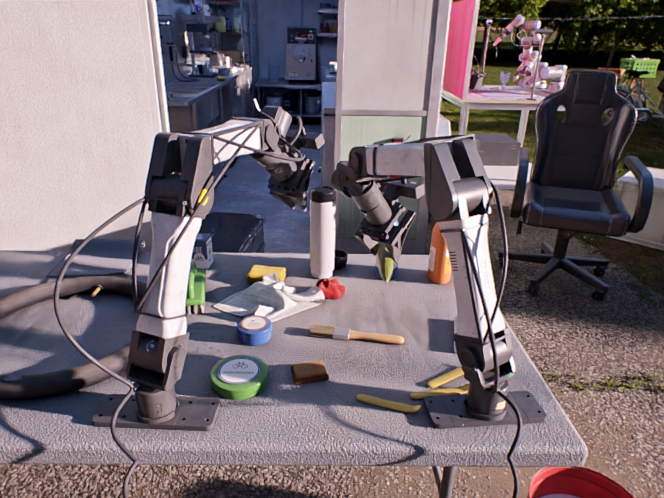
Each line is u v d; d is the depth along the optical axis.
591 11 11.281
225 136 0.859
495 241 3.514
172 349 0.800
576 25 11.562
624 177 3.549
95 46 2.590
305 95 7.596
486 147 4.490
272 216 3.902
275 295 1.159
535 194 2.768
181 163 0.821
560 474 1.381
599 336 2.425
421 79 2.788
